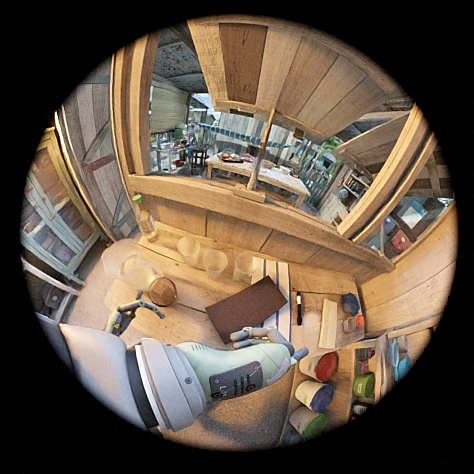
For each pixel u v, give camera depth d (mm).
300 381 480
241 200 336
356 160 495
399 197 160
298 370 578
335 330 320
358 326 305
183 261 430
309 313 385
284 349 69
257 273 470
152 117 1125
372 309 503
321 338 298
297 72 156
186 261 434
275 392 442
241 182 1907
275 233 451
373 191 216
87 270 671
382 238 408
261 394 430
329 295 459
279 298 391
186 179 343
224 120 2812
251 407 313
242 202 340
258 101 412
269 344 74
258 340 124
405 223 591
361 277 622
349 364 361
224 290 399
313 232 368
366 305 588
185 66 512
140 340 445
